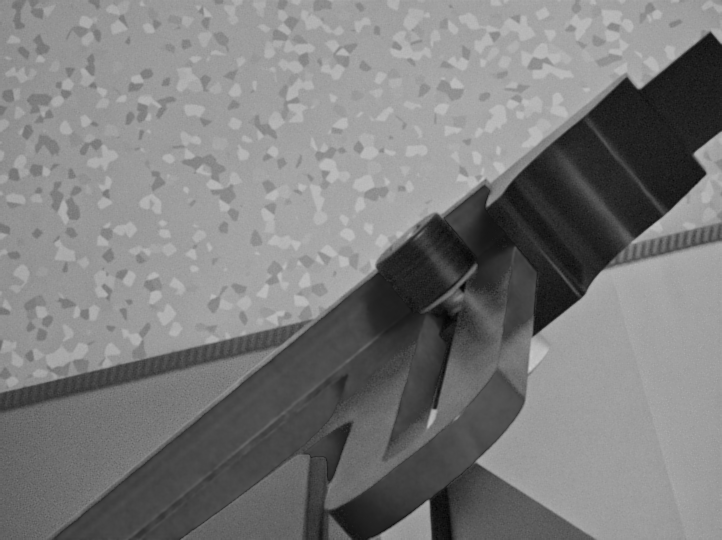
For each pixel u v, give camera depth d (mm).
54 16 398
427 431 224
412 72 395
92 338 381
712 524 369
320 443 268
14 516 369
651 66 395
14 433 373
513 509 233
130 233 386
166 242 386
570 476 371
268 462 306
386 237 386
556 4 398
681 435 373
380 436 241
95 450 373
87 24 397
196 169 390
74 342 381
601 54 396
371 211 387
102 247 386
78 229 387
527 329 254
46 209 388
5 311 382
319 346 307
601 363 377
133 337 381
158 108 393
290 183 389
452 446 220
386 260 291
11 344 381
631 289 380
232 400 310
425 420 254
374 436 244
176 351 377
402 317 305
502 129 392
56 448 373
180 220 387
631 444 373
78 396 375
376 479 223
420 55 395
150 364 377
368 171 389
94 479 371
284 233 386
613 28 397
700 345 377
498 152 390
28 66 395
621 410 374
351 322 306
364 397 271
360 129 392
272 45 396
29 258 385
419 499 221
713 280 381
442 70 395
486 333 247
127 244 386
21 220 387
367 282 304
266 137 391
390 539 368
